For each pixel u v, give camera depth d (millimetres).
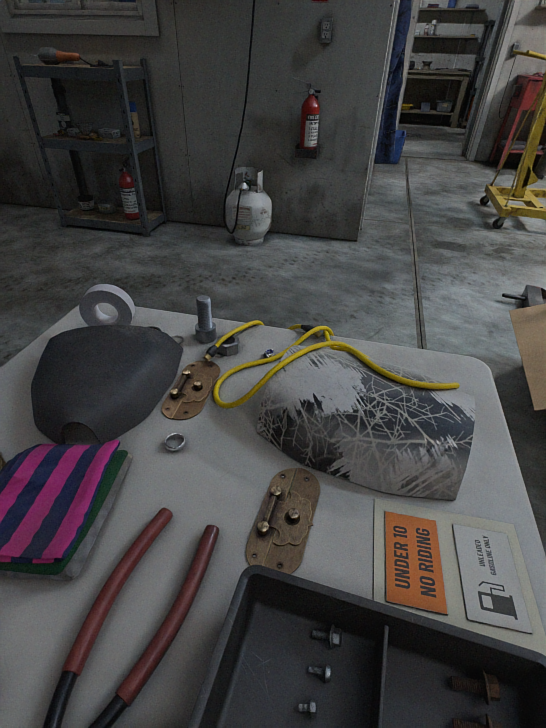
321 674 273
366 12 2148
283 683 274
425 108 7157
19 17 2544
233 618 271
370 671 281
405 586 325
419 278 2440
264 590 303
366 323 2031
